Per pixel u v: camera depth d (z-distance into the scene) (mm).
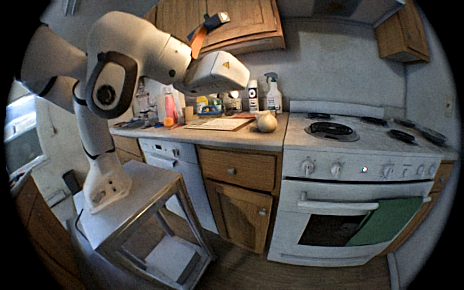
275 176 480
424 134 194
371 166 261
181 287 410
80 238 527
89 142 244
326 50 652
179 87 287
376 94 571
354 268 372
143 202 304
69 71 108
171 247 606
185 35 715
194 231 549
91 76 104
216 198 638
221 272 617
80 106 183
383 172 234
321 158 333
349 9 348
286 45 763
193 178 696
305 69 775
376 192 255
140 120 1543
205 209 769
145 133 721
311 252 459
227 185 571
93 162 261
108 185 286
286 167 391
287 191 404
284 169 396
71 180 1047
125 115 1714
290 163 381
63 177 952
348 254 365
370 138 319
